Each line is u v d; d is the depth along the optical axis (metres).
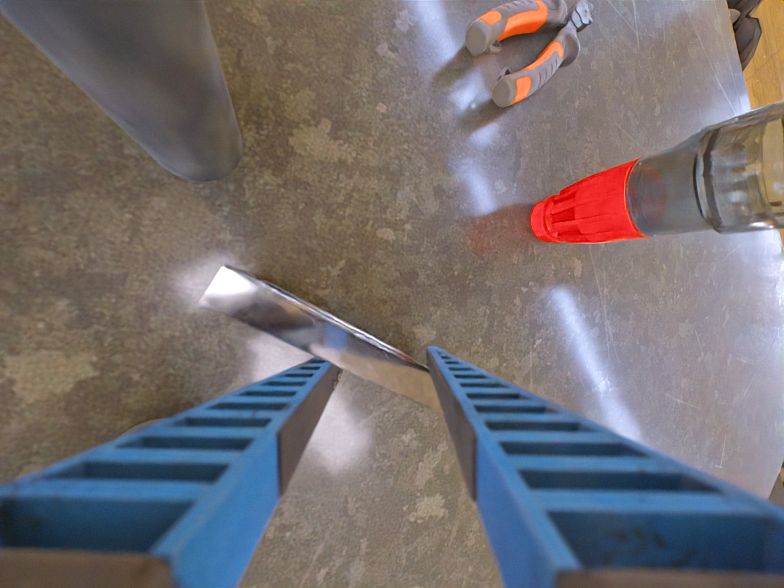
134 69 0.074
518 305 0.244
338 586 0.185
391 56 0.194
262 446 0.052
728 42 0.389
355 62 0.184
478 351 0.227
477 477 0.056
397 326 0.199
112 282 0.138
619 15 0.293
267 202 0.165
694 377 0.366
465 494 0.224
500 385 0.086
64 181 0.131
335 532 0.184
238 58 0.158
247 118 0.160
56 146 0.130
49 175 0.129
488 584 0.235
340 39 0.180
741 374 0.421
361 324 0.189
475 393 0.078
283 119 0.168
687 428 0.361
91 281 0.135
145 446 0.057
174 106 0.091
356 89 0.185
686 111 0.348
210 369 0.155
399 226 0.198
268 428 0.058
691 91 0.352
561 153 0.262
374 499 0.194
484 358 0.230
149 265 0.144
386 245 0.195
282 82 0.167
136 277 0.142
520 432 0.057
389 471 0.198
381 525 0.196
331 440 0.182
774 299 0.467
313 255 0.176
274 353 0.168
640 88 0.309
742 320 0.420
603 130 0.285
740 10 0.632
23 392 0.127
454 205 0.216
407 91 0.199
